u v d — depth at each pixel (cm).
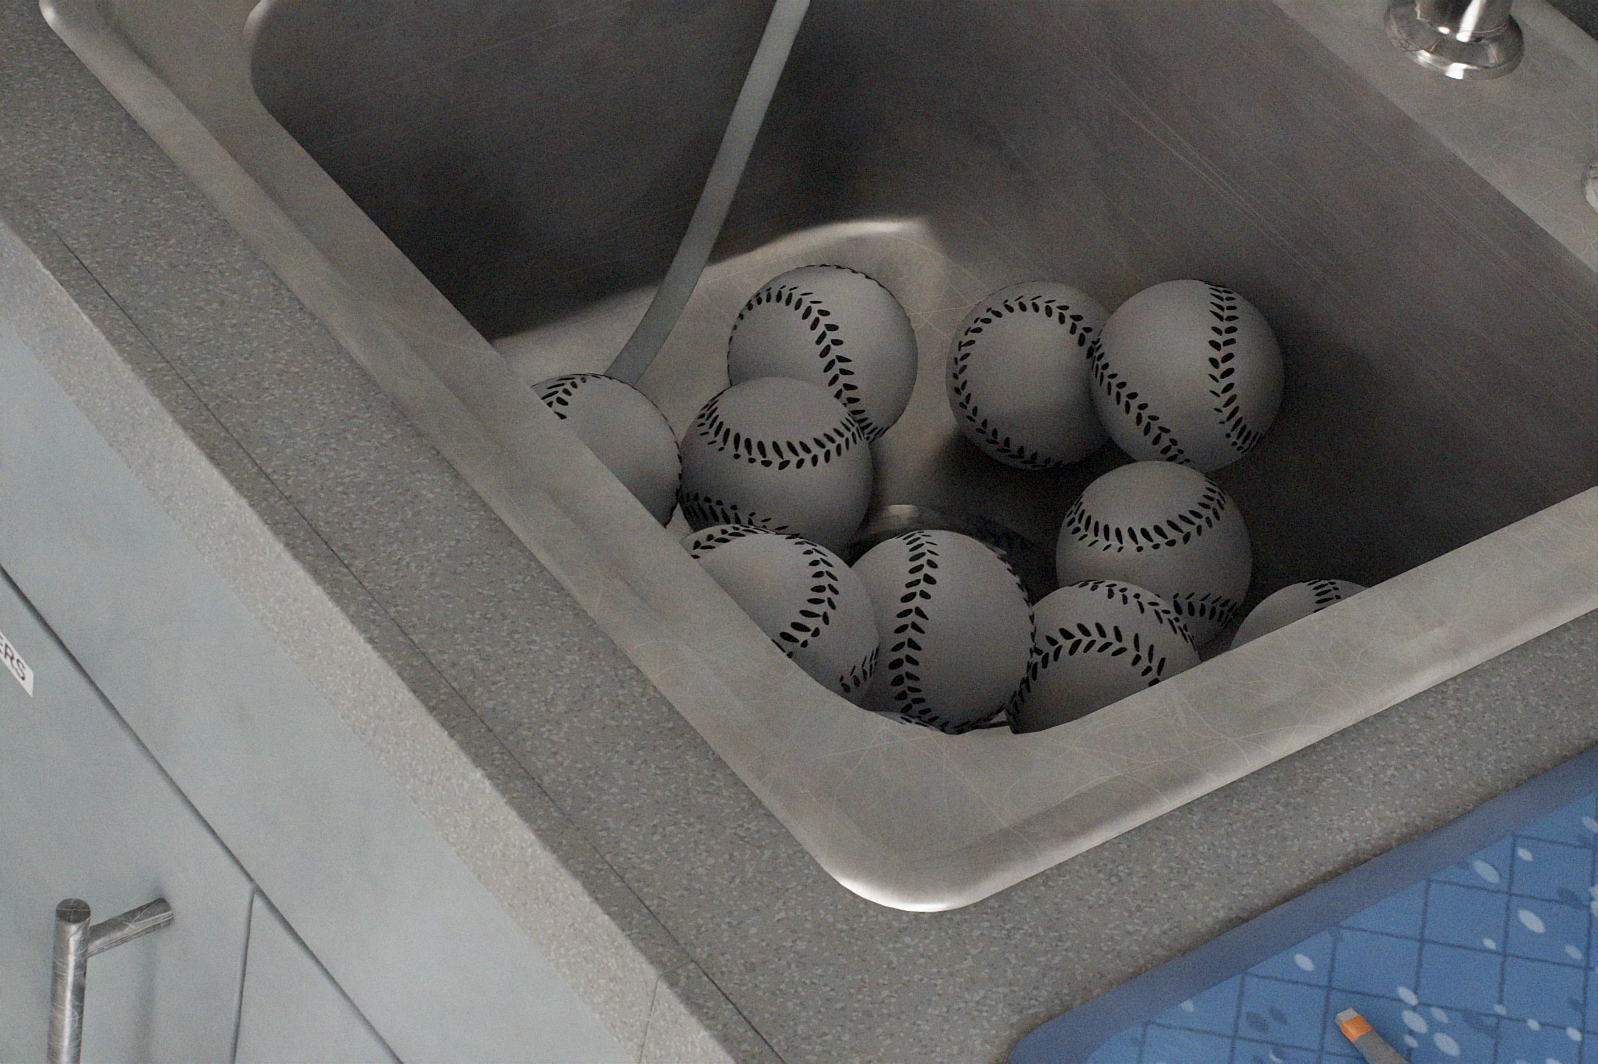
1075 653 143.3
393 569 120.5
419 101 148.0
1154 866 116.9
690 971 111.2
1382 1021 113.4
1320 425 153.4
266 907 136.3
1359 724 122.5
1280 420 155.0
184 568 133.1
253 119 134.4
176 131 132.8
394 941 129.5
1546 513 130.8
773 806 115.9
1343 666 124.0
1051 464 157.1
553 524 122.4
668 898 113.0
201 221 130.5
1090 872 116.3
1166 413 150.3
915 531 143.0
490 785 115.0
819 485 148.4
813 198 165.1
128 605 137.4
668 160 158.6
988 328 155.8
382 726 119.0
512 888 115.8
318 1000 135.3
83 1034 152.7
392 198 150.2
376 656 118.0
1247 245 153.7
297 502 121.9
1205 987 113.1
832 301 153.8
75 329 127.1
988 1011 111.9
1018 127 161.9
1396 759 121.7
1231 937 114.7
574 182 156.0
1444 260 145.8
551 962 115.4
